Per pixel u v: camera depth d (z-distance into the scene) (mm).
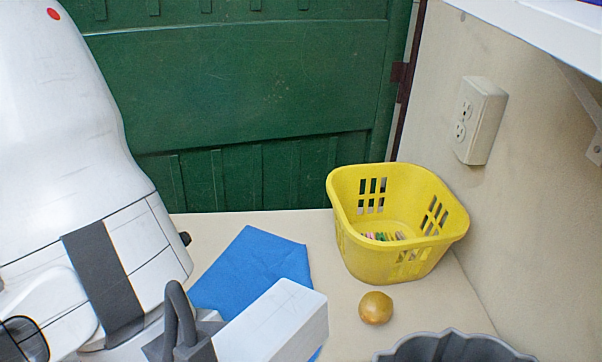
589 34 139
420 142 820
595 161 365
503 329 532
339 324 547
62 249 148
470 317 561
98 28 656
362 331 539
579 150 393
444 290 604
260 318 149
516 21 183
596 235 371
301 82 820
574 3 202
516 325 502
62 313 145
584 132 385
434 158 757
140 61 698
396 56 847
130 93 726
